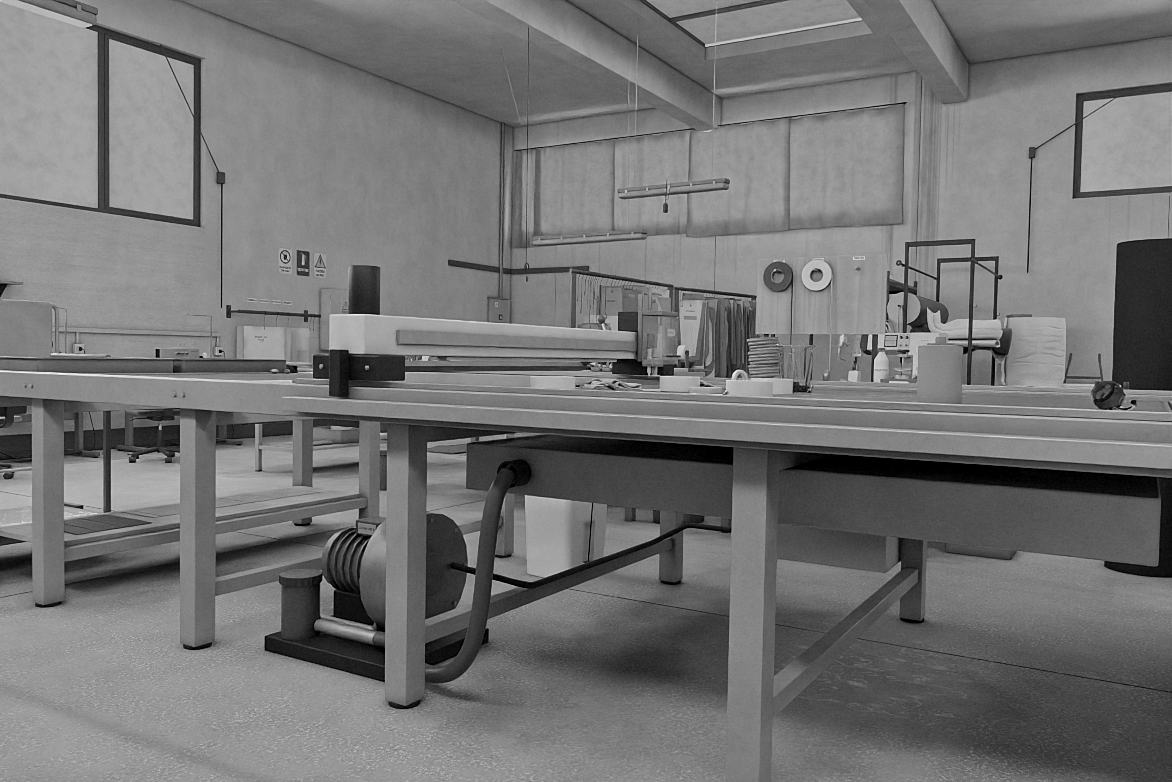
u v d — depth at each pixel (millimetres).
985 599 3893
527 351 3260
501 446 2627
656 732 2450
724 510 2277
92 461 8082
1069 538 1887
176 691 2683
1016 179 10905
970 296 9125
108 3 8931
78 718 2475
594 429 2133
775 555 2074
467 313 13812
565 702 2651
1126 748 2401
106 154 9048
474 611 2509
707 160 12738
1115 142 10455
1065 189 10642
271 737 2375
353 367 2594
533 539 4165
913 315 9481
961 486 1992
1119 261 4478
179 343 9714
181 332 9702
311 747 2320
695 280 13067
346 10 9765
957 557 4725
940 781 2193
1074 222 10602
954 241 9190
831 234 12053
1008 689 2821
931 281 11425
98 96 8974
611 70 10202
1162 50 10124
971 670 2990
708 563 4485
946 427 1787
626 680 2840
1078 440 1625
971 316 9125
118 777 2139
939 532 2017
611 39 10170
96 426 8975
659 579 4078
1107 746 2412
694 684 2816
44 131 8563
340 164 11552
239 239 10309
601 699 2679
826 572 4338
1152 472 1613
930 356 2149
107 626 3298
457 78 12102
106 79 9022
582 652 3101
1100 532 1858
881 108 11622
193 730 2410
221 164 10076
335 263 11537
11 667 2859
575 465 2498
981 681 2888
